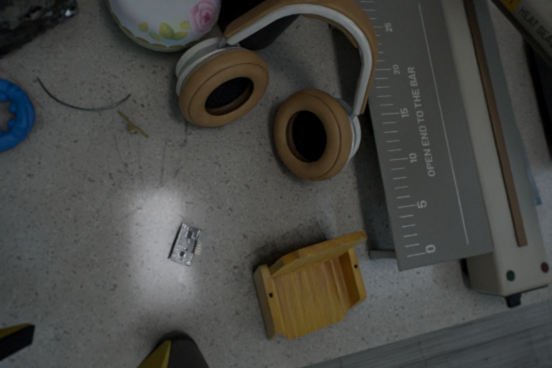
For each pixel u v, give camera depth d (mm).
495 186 508
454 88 516
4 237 396
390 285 510
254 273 454
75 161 427
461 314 533
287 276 464
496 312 550
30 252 400
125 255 425
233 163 477
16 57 428
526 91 639
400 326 504
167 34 406
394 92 487
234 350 441
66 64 441
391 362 1473
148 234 436
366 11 496
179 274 438
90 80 446
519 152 529
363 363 1441
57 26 446
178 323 429
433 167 485
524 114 629
